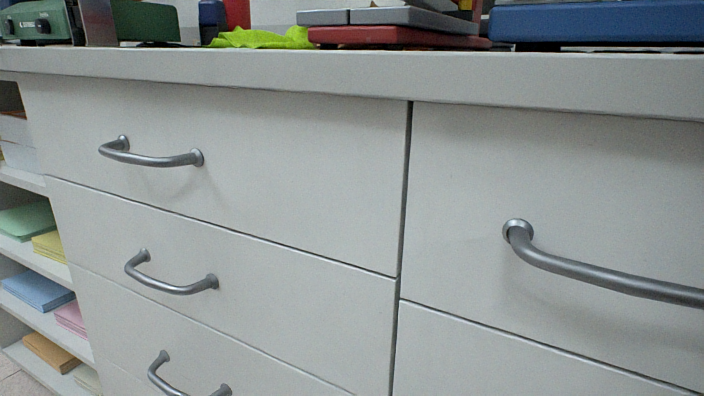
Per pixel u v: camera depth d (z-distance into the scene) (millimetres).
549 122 249
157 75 387
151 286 469
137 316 609
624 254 251
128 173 500
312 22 320
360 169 328
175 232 489
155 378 554
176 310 546
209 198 437
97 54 424
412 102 299
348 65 283
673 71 197
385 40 295
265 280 432
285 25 970
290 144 357
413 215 317
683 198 227
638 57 202
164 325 575
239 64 332
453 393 352
